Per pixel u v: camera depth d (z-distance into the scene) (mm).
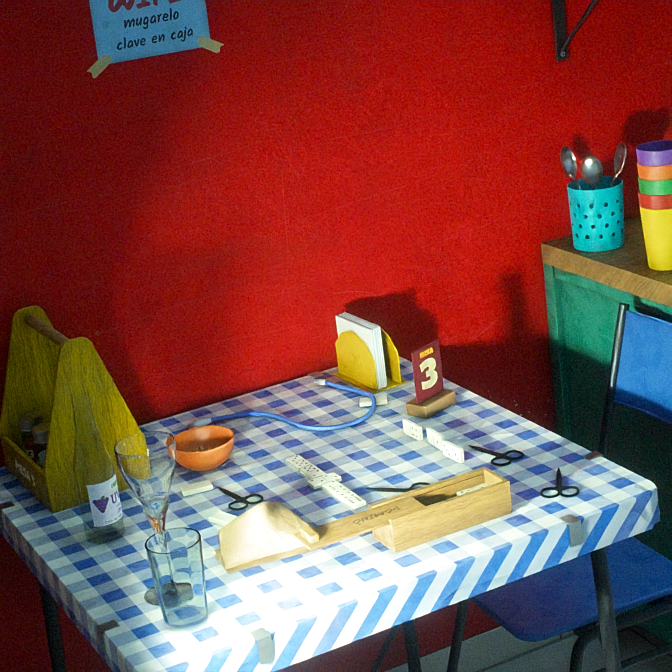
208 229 2713
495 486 2192
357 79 2776
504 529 2172
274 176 2746
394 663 3117
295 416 2668
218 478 2461
